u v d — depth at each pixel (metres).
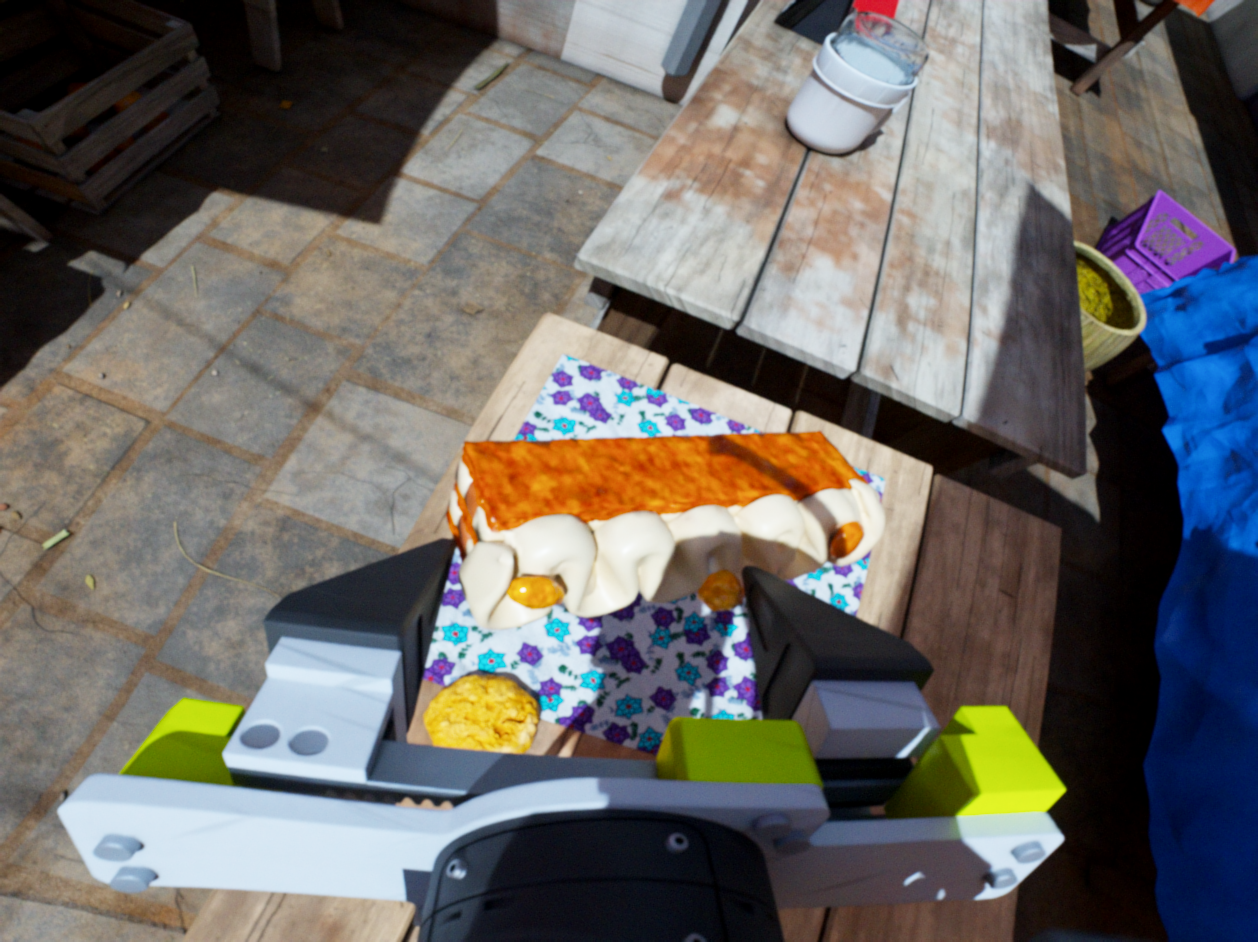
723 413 0.537
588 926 0.068
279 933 0.309
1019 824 0.102
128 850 0.084
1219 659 1.131
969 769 0.105
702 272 0.558
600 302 0.632
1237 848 0.957
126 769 0.094
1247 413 1.316
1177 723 1.142
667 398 0.527
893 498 0.551
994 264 0.698
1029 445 0.589
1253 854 0.941
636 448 0.190
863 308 0.596
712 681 0.441
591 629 0.434
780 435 0.221
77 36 1.256
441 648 0.402
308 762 0.092
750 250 0.587
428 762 0.100
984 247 0.708
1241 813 0.976
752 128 0.677
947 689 0.489
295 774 0.093
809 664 0.127
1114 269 1.087
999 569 0.553
